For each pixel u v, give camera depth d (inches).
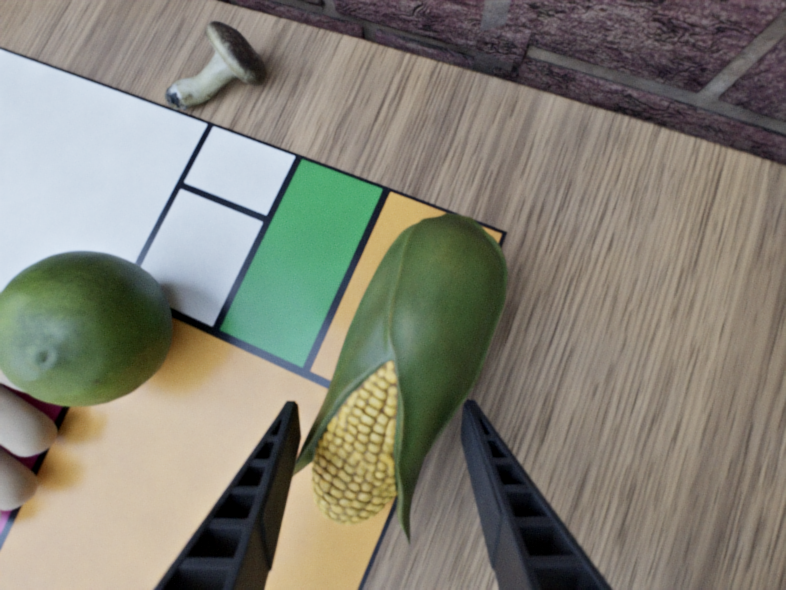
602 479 7.87
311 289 8.93
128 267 7.36
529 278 8.62
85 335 6.36
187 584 4.27
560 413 8.13
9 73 10.55
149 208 9.55
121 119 10.02
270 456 5.72
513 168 9.05
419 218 9.01
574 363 8.27
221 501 4.97
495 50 10.43
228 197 9.44
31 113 10.27
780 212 8.45
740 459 7.73
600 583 3.98
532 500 5.11
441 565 7.84
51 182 9.88
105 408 8.84
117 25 10.54
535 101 9.28
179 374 8.84
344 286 8.88
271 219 9.27
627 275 8.48
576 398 8.16
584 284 8.52
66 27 10.67
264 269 9.08
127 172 9.76
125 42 10.42
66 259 6.82
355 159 9.37
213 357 8.84
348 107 9.61
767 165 8.63
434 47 11.21
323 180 9.33
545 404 8.18
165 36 10.35
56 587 8.28
